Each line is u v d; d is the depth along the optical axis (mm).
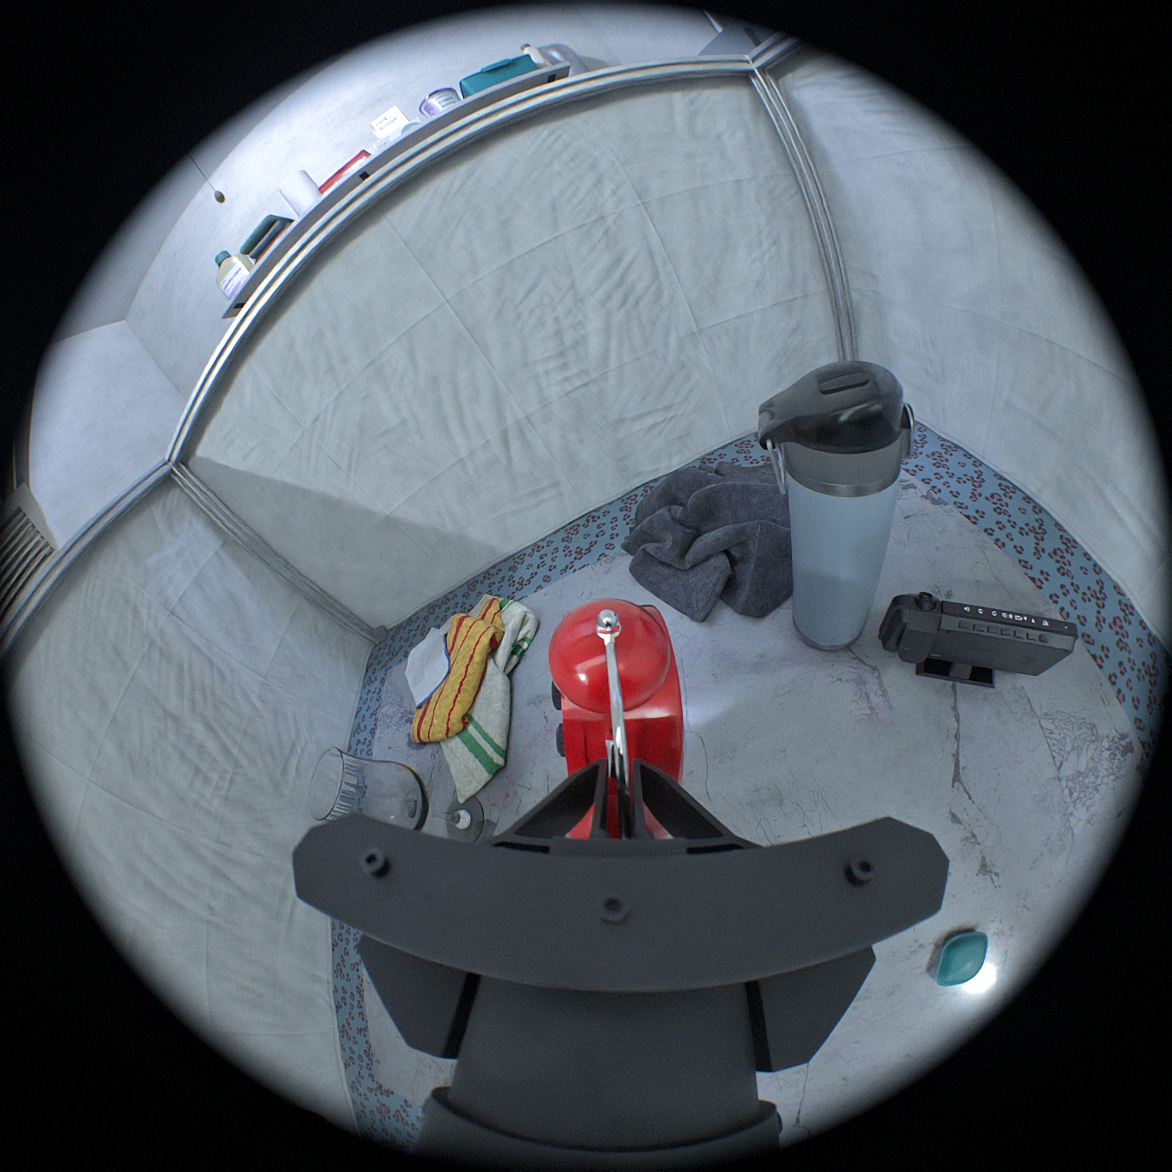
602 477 590
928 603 182
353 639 710
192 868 172
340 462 470
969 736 165
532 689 443
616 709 88
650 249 332
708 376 482
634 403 503
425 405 447
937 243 137
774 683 302
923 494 313
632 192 267
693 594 405
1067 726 94
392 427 460
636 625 118
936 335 242
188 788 234
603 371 462
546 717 406
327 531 555
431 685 481
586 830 110
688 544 435
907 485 334
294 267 223
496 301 362
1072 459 117
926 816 155
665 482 476
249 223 394
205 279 452
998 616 141
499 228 288
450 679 458
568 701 130
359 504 532
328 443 442
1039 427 151
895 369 360
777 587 347
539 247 317
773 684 302
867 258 259
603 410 508
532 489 587
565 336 416
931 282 190
